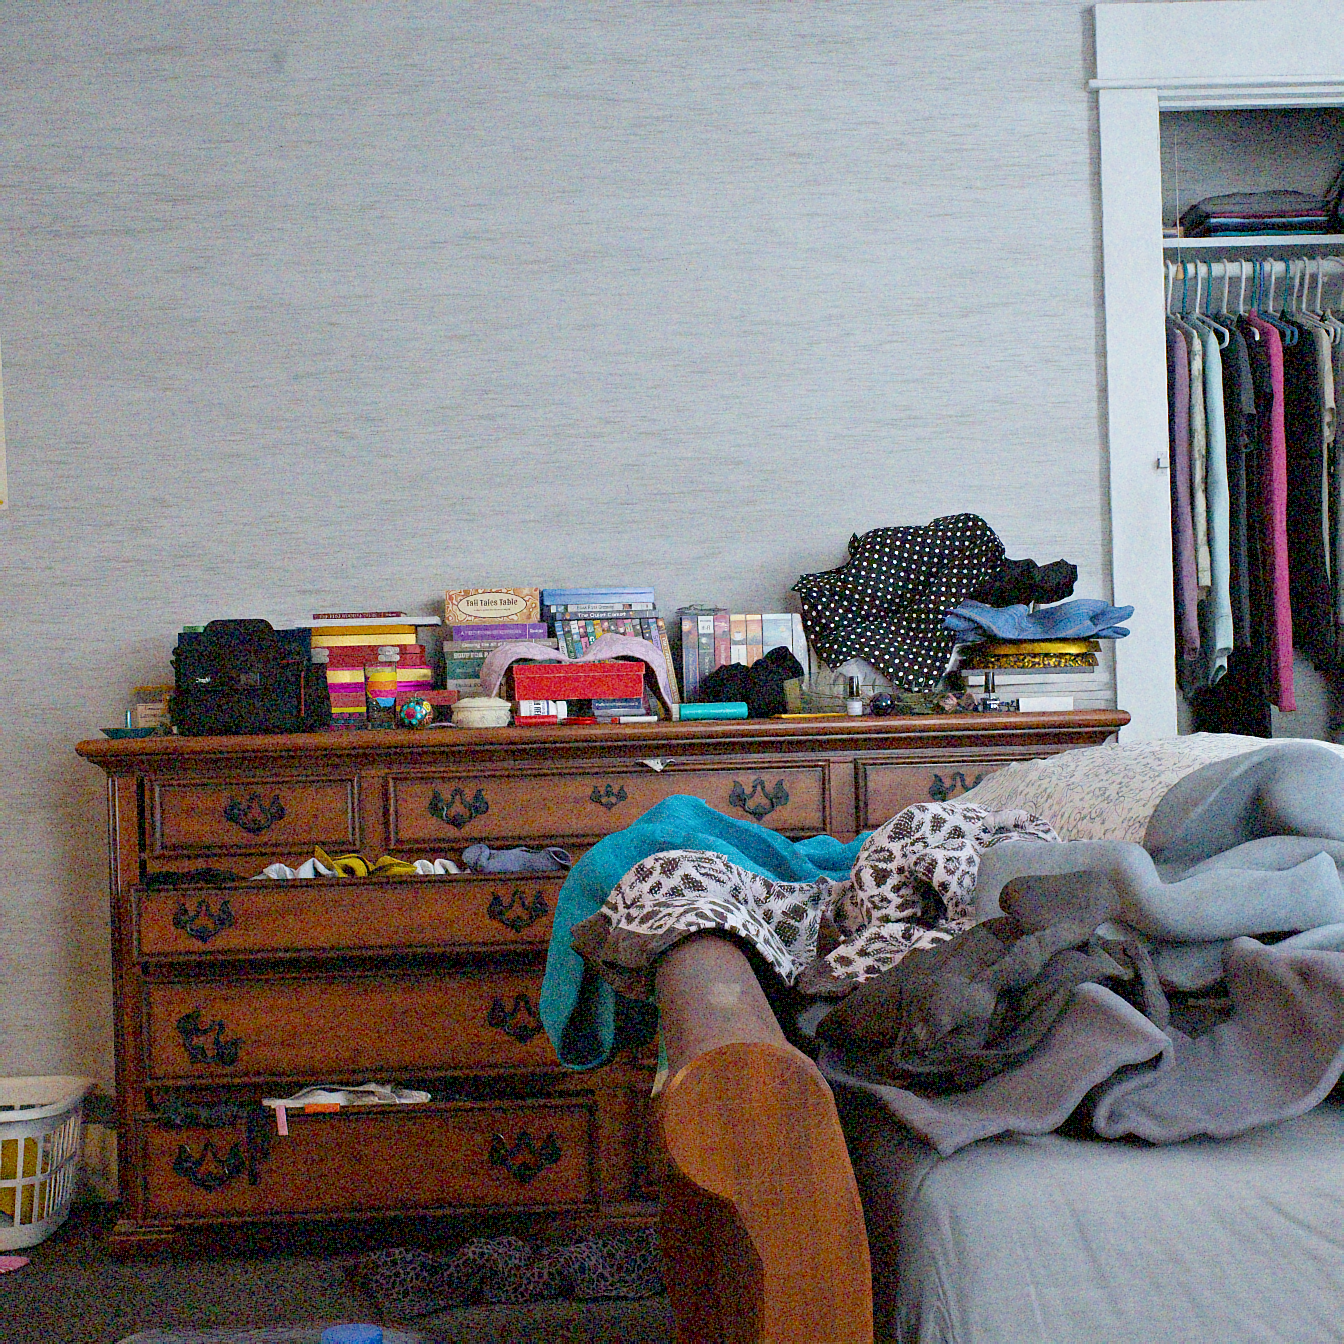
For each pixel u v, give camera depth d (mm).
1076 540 4402
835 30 4394
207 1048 3851
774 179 4390
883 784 3930
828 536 4390
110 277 4359
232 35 4366
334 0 4371
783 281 4390
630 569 4381
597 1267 3598
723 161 4388
